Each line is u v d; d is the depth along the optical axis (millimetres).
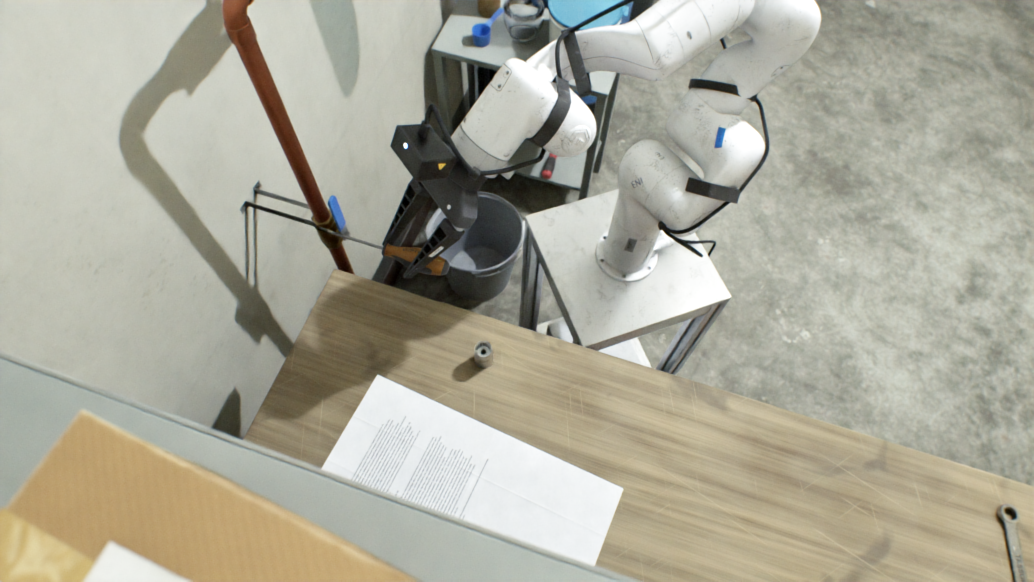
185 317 1068
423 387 1009
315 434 970
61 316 814
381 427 978
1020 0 2842
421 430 977
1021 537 927
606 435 982
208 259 1083
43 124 709
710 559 904
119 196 850
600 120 1750
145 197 897
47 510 319
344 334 1047
